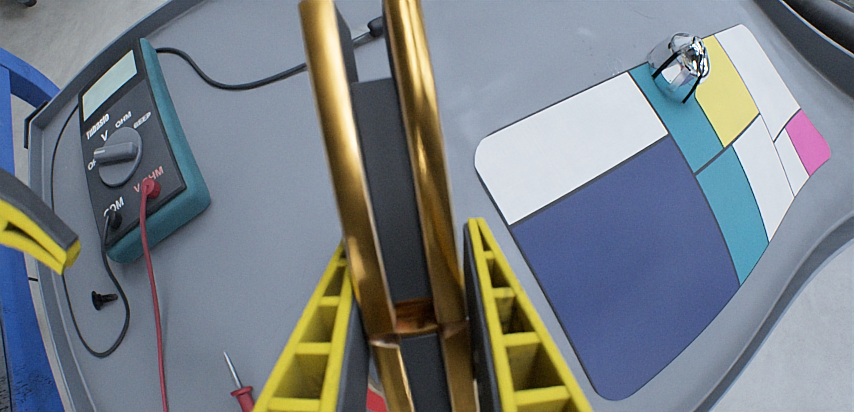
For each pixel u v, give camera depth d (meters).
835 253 0.230
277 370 0.064
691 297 0.246
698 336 0.239
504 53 0.297
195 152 0.274
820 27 0.346
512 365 0.070
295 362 0.068
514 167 0.271
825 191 0.273
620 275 0.252
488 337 0.070
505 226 0.261
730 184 0.270
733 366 0.227
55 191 0.265
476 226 0.098
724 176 0.272
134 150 0.225
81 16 1.407
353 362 0.072
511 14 0.308
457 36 0.301
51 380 0.243
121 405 0.220
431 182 0.072
